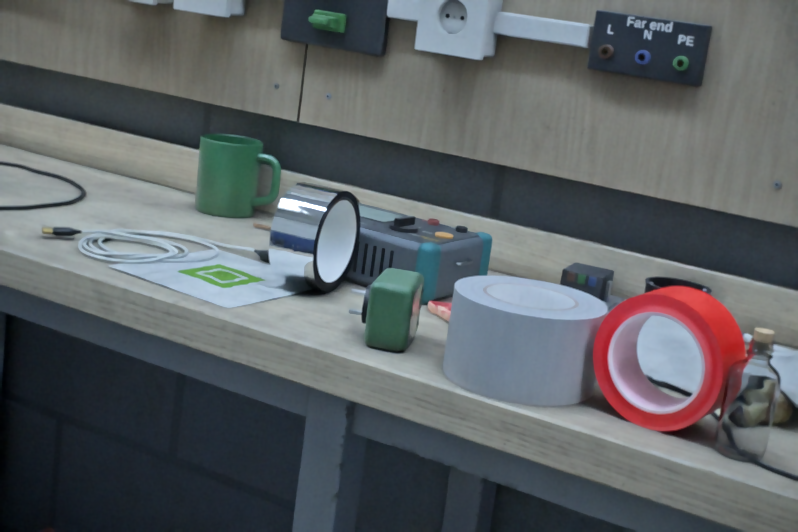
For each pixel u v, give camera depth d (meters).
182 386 1.786
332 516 1.166
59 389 1.912
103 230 1.375
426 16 1.417
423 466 1.595
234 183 1.573
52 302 1.331
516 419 1.010
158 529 1.841
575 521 1.495
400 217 1.333
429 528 1.602
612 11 1.343
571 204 1.447
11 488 1.995
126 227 1.455
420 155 1.541
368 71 1.516
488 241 1.367
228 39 1.617
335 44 1.519
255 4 1.589
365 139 1.578
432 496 1.594
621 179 1.370
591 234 1.439
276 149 1.649
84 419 1.893
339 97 1.542
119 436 1.862
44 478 1.954
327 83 1.548
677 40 1.305
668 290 1.006
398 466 1.615
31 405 1.949
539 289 1.106
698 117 1.318
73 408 1.902
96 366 1.867
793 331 1.317
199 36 1.641
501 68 1.427
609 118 1.368
